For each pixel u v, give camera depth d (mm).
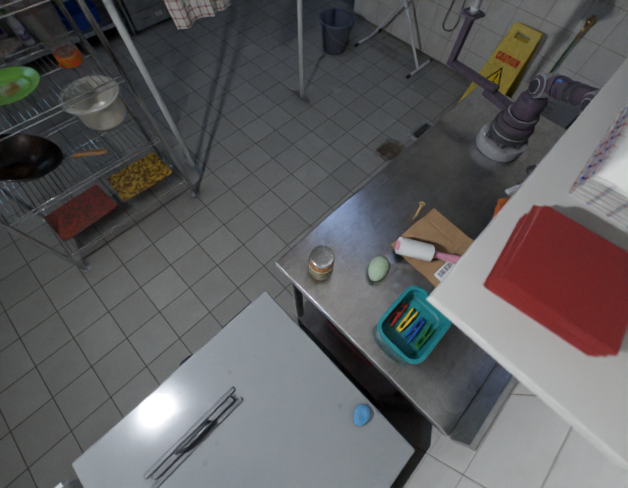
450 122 1183
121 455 712
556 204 512
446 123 1180
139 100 1359
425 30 2720
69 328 1635
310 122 2396
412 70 2734
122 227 1920
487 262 459
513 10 2181
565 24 2030
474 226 972
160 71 2610
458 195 1026
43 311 1670
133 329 1644
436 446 766
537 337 410
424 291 816
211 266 1823
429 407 736
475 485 546
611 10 1843
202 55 2729
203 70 2636
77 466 700
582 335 376
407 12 2458
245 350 826
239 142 2276
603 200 493
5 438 1406
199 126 2335
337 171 2183
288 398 778
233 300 1734
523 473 477
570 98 810
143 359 1578
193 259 1839
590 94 748
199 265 1823
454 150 1117
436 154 1105
